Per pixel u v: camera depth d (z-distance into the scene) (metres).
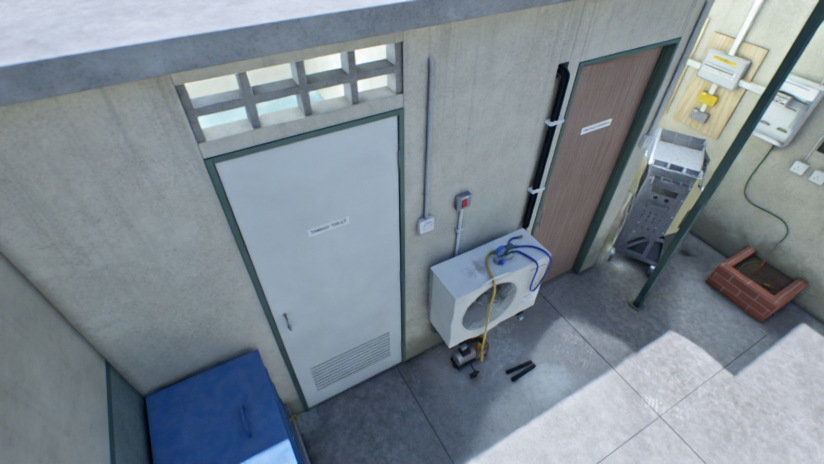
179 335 1.865
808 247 3.326
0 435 0.994
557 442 2.729
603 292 3.625
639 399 2.942
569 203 3.023
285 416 2.213
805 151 3.134
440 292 2.398
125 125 1.245
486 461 2.643
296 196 1.720
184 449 1.785
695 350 3.226
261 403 1.934
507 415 2.853
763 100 2.230
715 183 2.600
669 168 3.263
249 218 1.672
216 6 1.256
